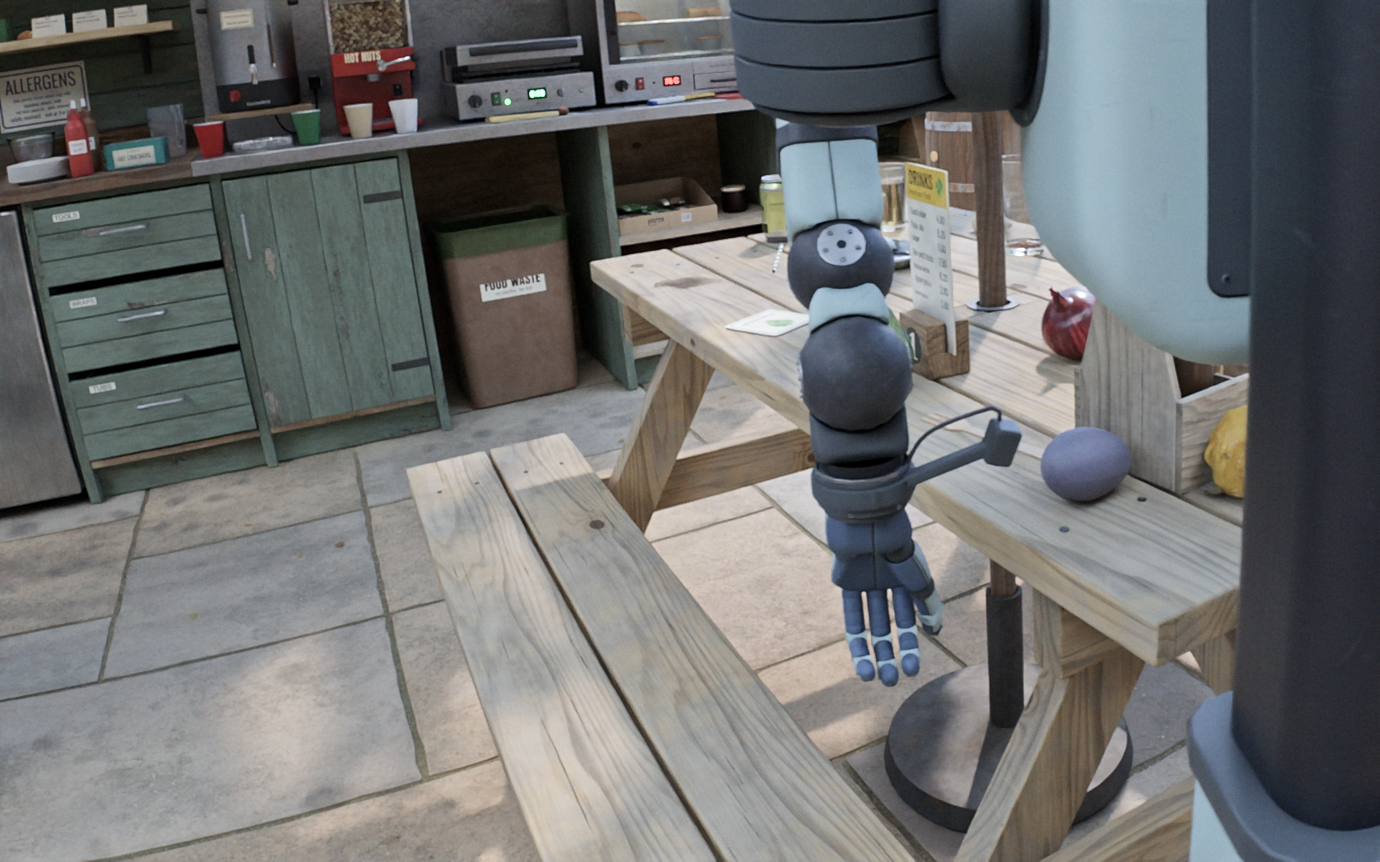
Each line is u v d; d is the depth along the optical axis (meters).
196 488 2.657
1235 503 0.815
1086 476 0.807
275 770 1.538
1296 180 0.313
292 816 1.437
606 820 0.891
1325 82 0.293
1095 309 0.881
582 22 3.376
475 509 1.539
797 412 1.109
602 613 1.245
